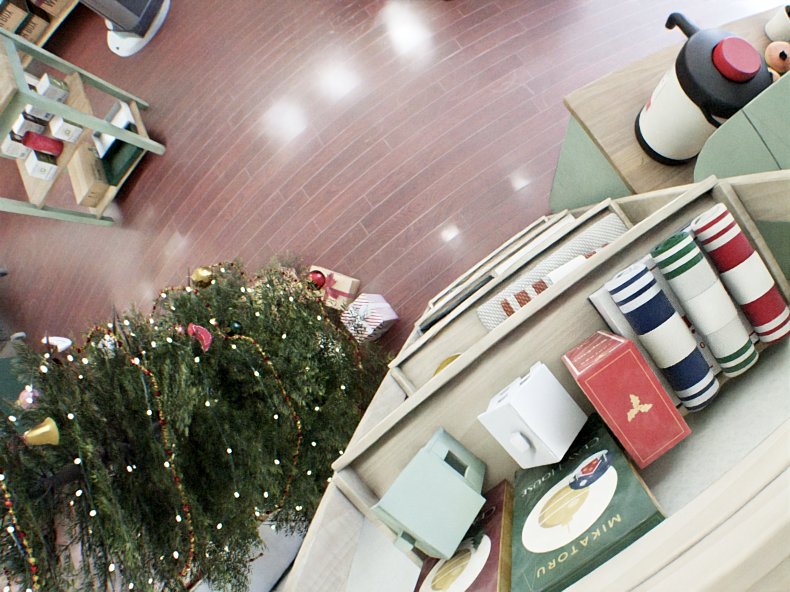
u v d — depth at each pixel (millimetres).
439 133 1364
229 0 968
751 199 359
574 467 327
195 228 1199
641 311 304
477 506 317
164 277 1193
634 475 258
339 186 1325
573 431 330
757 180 332
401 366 693
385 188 1365
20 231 828
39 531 183
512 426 310
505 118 1399
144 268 1152
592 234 601
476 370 387
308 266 1355
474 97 1360
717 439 350
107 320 1125
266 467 590
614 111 671
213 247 1239
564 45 1376
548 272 594
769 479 91
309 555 258
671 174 710
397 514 270
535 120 1421
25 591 181
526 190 1467
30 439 195
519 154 1437
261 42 1087
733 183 368
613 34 1397
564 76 1404
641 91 672
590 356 314
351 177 1328
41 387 260
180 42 948
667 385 349
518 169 1447
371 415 514
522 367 395
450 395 387
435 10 1242
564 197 1200
